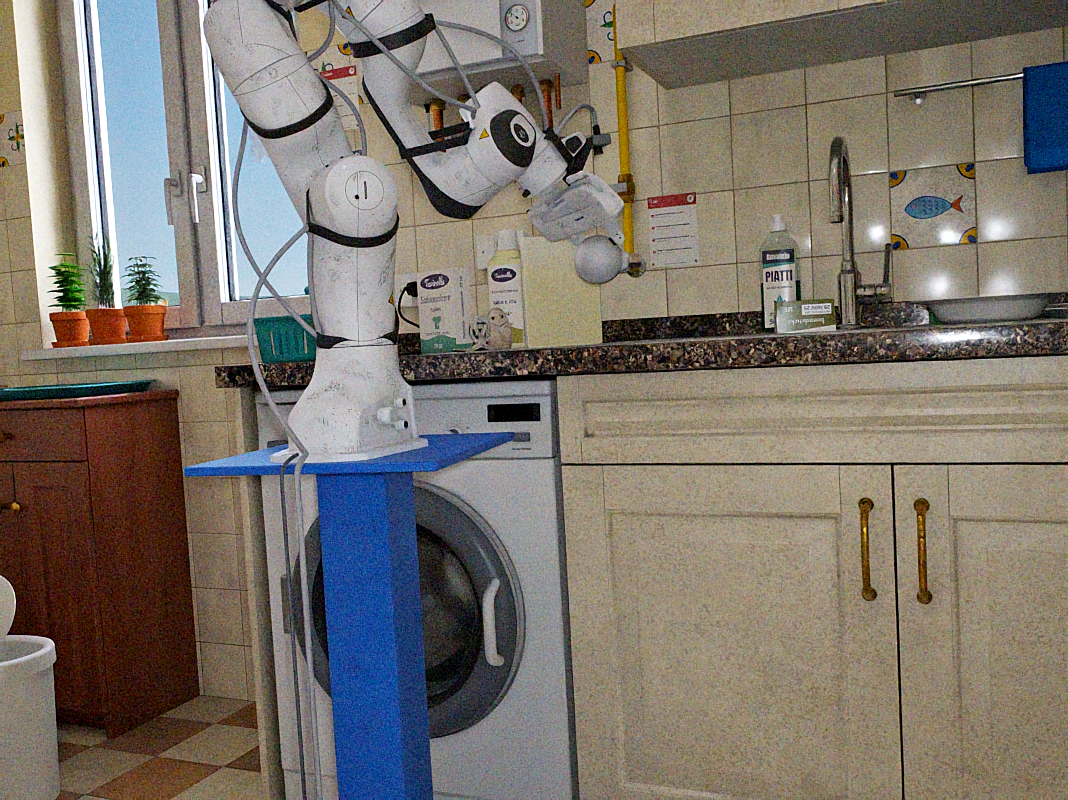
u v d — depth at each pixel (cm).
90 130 283.8
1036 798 131.2
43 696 201.4
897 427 135.2
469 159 142.2
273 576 182.3
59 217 285.2
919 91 178.1
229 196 271.4
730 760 147.6
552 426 158.4
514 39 189.9
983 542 131.6
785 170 193.8
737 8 163.0
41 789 200.6
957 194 181.9
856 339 131.9
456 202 146.1
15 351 282.7
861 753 139.8
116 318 268.0
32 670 198.0
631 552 151.5
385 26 132.7
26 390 236.5
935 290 184.7
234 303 265.2
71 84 282.4
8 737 195.4
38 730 200.0
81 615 235.2
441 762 170.9
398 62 132.2
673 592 149.1
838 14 159.1
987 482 130.5
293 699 182.7
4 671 193.9
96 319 266.2
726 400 144.4
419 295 179.6
